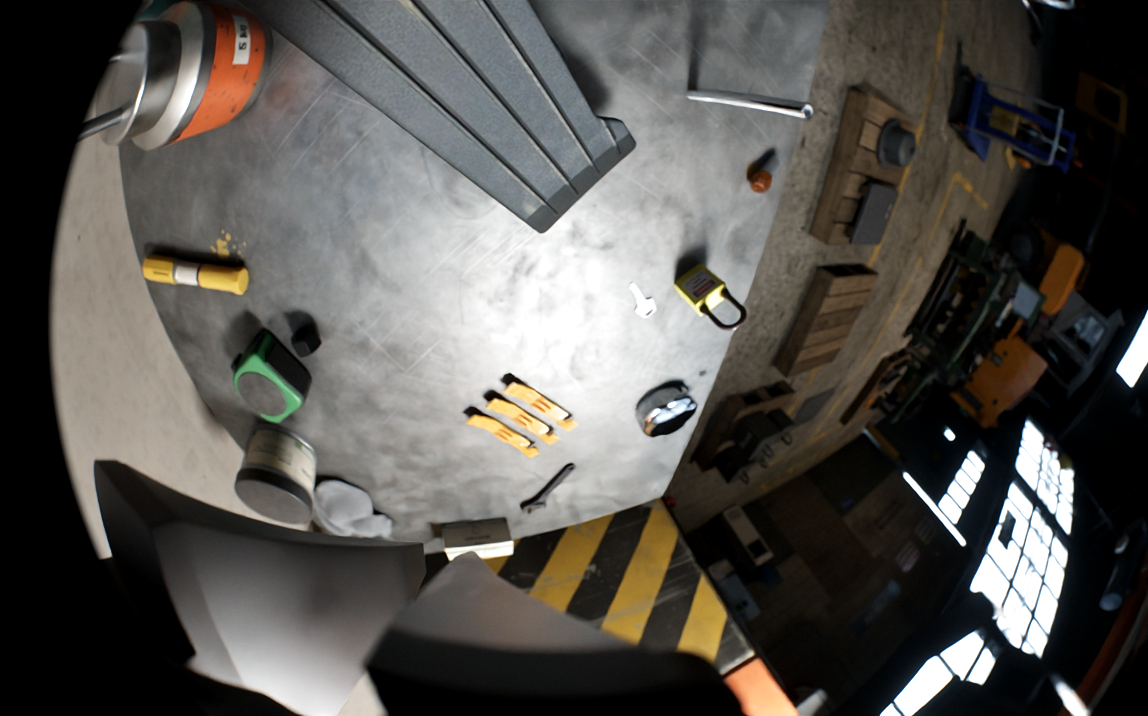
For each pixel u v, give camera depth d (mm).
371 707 176
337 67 63
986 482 5084
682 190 304
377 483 341
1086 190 5724
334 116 140
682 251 347
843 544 4267
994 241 4051
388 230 208
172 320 103
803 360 2173
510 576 583
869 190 1371
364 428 289
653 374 444
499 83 119
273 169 130
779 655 2800
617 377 417
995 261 2517
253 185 125
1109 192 3760
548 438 411
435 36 81
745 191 335
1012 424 7228
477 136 135
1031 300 2469
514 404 365
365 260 210
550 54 121
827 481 5354
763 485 4540
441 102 107
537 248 277
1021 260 3654
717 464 2553
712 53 231
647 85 231
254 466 172
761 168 317
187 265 98
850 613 3233
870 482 5362
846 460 5802
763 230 379
